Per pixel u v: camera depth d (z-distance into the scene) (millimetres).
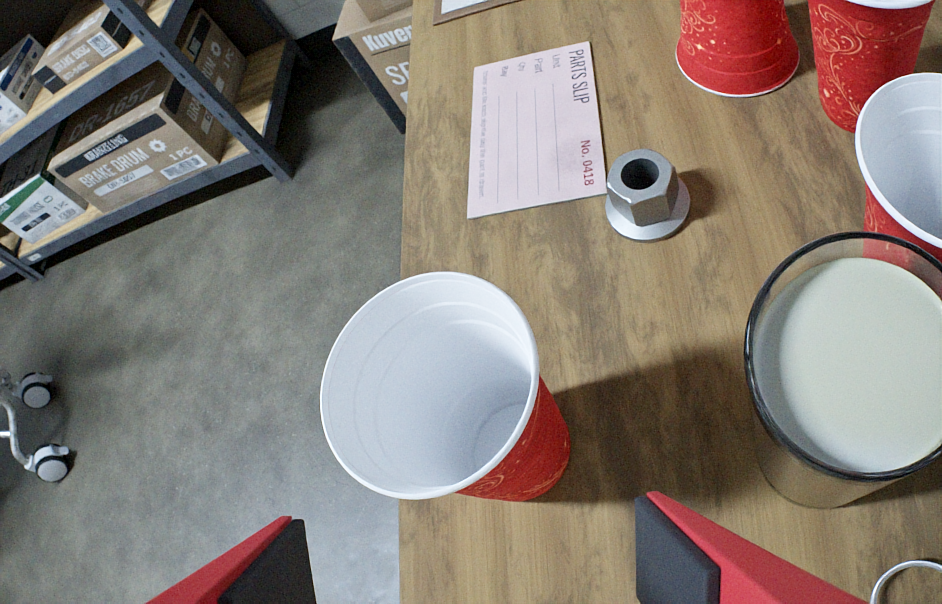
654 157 314
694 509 262
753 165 325
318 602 1095
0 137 1409
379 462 225
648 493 91
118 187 1618
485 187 380
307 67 1859
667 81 371
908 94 198
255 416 1340
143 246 1787
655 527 80
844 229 290
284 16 1705
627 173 324
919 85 194
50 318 1857
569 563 271
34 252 1847
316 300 1419
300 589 83
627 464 282
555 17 432
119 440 1473
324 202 1551
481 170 387
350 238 1464
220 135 1588
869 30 233
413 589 290
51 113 1315
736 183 324
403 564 298
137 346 1597
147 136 1449
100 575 1307
